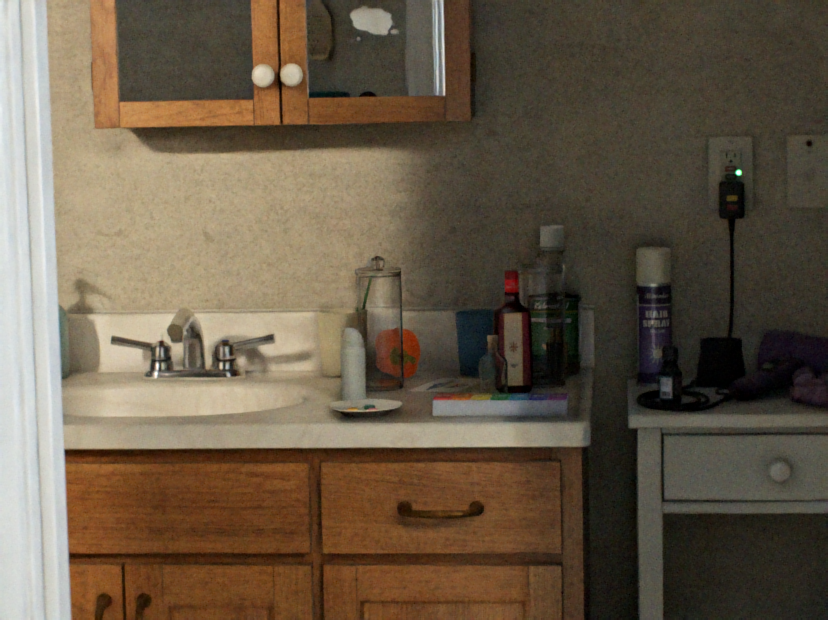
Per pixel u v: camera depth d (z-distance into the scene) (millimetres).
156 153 3396
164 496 2889
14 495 1493
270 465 2870
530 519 2845
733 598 3388
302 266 3394
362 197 3373
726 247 3327
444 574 2864
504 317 3064
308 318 3379
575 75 3320
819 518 3361
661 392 3088
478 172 3351
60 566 1540
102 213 3416
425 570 2866
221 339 3397
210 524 2887
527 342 3071
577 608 2871
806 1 3274
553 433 2820
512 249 3359
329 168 3373
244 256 3401
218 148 3386
